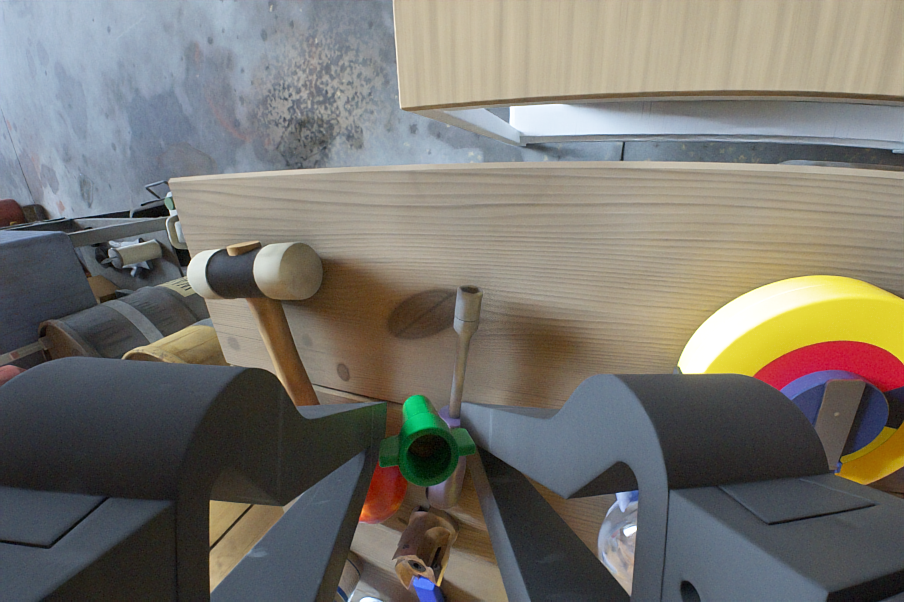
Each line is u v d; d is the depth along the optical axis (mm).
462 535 314
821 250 143
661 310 178
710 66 230
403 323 237
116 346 668
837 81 207
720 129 666
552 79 266
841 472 149
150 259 1160
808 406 136
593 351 199
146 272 1204
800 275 150
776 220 145
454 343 229
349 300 244
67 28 1302
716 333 156
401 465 67
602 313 189
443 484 249
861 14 187
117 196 1609
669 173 152
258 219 243
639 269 173
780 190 140
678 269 167
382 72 978
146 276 1213
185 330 609
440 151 1017
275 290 212
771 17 206
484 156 982
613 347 194
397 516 337
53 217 1916
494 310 210
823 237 141
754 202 145
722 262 159
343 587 372
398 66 299
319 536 55
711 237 157
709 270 162
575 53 254
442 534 298
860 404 129
